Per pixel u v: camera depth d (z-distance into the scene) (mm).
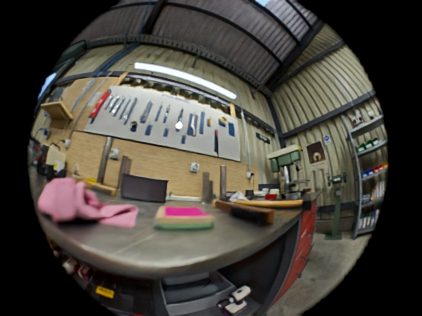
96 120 559
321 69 878
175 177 831
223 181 713
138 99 800
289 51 1449
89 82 497
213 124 1138
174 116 942
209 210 315
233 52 1865
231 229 146
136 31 842
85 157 480
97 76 532
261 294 218
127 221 113
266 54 1773
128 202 251
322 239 648
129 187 326
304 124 1612
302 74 1481
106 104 623
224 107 1590
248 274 391
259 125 1911
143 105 815
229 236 119
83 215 51
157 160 796
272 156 1422
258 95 2458
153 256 58
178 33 1281
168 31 1171
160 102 906
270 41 1362
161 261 54
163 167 806
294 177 1834
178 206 346
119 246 52
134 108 766
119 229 83
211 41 1584
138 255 52
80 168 436
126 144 697
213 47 1756
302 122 1732
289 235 285
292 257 221
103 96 573
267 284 246
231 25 1122
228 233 130
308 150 1591
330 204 935
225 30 1286
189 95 1335
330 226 722
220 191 700
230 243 98
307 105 1581
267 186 1380
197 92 1215
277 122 2251
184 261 61
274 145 2068
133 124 739
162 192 392
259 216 165
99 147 568
